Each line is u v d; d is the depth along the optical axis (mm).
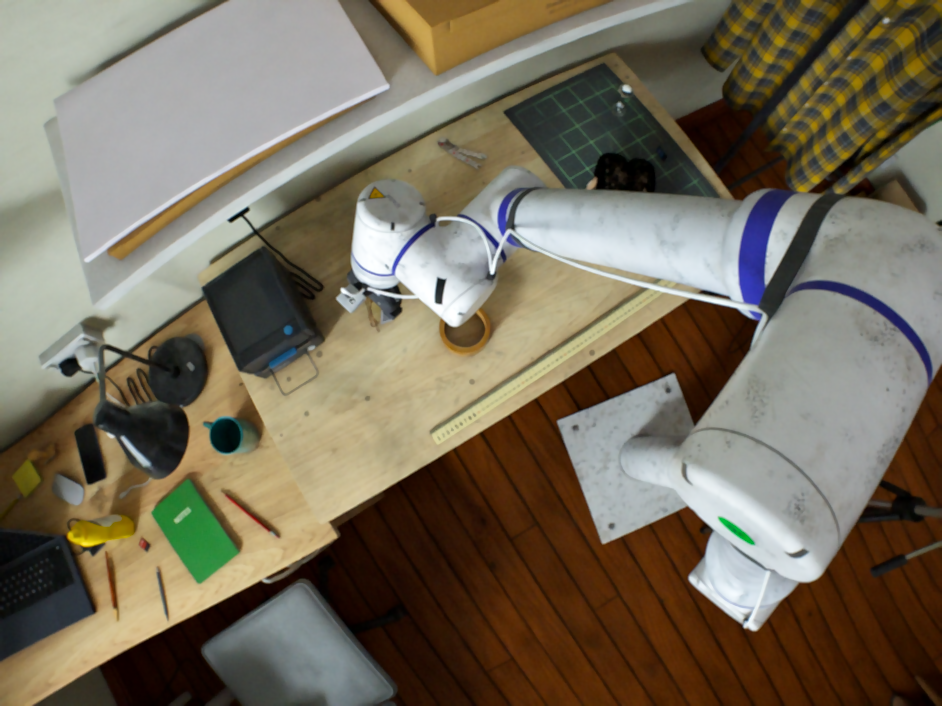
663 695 1677
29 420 1086
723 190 1086
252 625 1289
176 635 1698
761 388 262
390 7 487
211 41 490
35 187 580
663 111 1118
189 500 1072
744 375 282
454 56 497
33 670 1000
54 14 427
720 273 403
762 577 467
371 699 1264
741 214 368
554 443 1841
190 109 474
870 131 936
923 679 1668
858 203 293
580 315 1035
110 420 680
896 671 1672
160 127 471
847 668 1677
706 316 1920
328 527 1079
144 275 493
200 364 1114
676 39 1264
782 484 226
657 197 482
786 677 1677
